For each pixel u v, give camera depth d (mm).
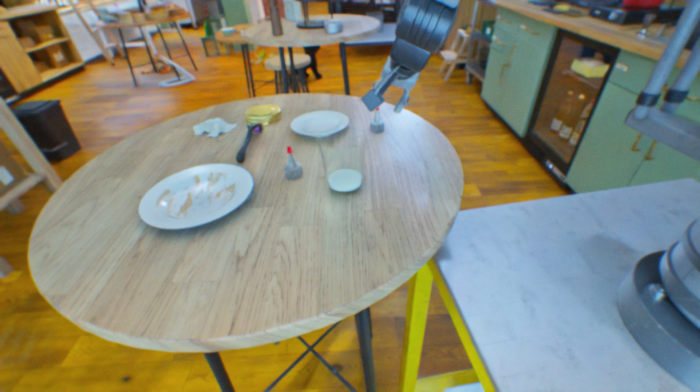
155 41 6753
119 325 345
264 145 657
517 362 388
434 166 564
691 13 384
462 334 458
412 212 469
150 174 588
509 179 2240
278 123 740
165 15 3888
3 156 1872
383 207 482
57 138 2677
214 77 4501
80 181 581
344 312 357
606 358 387
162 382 1269
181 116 801
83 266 416
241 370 1291
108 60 5188
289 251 419
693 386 353
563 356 391
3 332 1478
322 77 4269
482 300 458
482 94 3169
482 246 539
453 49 4021
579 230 558
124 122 3373
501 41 2726
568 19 1927
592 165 1783
